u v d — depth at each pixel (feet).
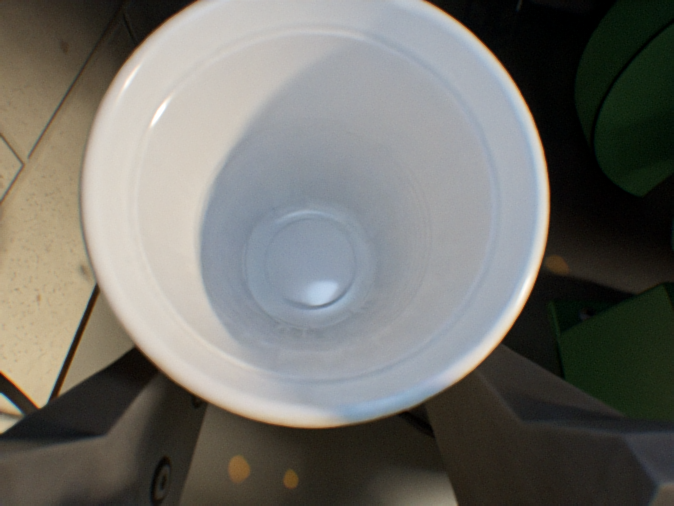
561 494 0.208
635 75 0.904
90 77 1.339
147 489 0.274
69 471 0.201
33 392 1.147
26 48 1.090
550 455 0.214
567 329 1.143
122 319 0.220
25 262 1.107
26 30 1.088
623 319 1.011
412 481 1.038
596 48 0.987
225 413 1.140
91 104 1.347
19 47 1.068
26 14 1.087
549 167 1.551
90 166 0.231
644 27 0.865
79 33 1.283
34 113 1.122
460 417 0.307
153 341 0.220
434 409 0.352
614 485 0.175
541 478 0.222
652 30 0.846
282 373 0.248
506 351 0.300
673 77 0.902
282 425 1.118
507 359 0.291
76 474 0.206
